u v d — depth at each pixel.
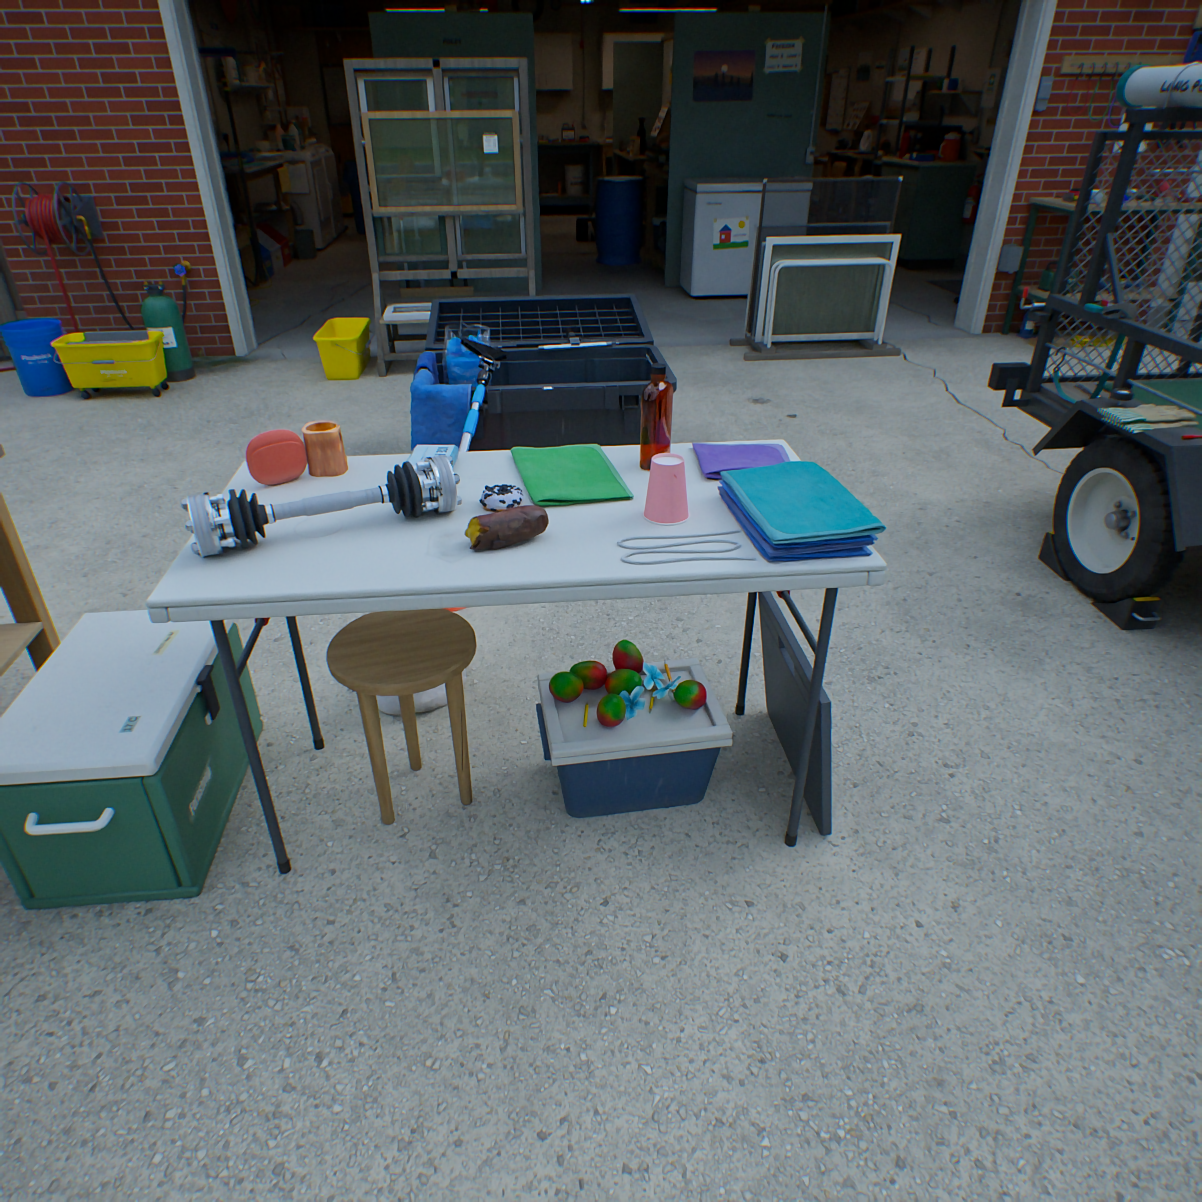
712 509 1.614
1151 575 2.482
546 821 1.923
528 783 2.030
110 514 3.365
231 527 1.439
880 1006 1.527
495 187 6.776
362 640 1.775
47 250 4.861
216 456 3.904
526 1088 1.405
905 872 1.790
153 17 4.507
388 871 1.802
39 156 4.782
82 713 1.669
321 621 2.665
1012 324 5.789
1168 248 5.620
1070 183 5.354
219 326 5.334
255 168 7.388
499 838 1.880
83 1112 1.377
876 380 4.866
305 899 1.740
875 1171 1.293
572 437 3.171
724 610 2.705
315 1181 1.287
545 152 11.232
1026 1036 1.477
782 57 6.494
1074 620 2.639
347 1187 1.279
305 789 2.017
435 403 2.992
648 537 1.507
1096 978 1.572
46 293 5.147
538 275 7.147
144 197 4.932
